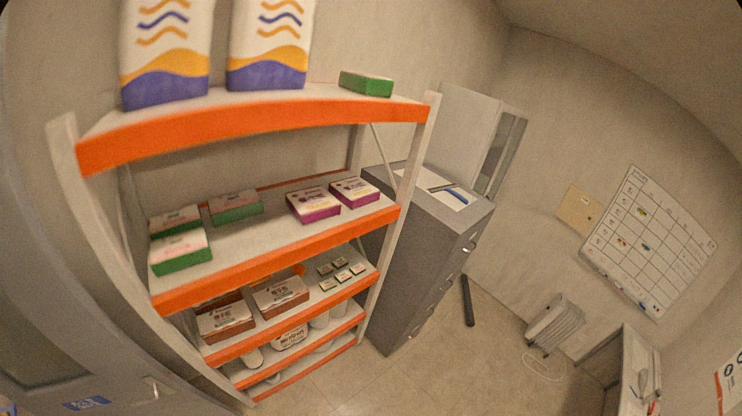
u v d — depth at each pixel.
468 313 2.069
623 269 1.229
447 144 1.359
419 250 1.096
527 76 1.498
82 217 0.198
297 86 0.527
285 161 0.904
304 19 0.422
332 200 0.810
